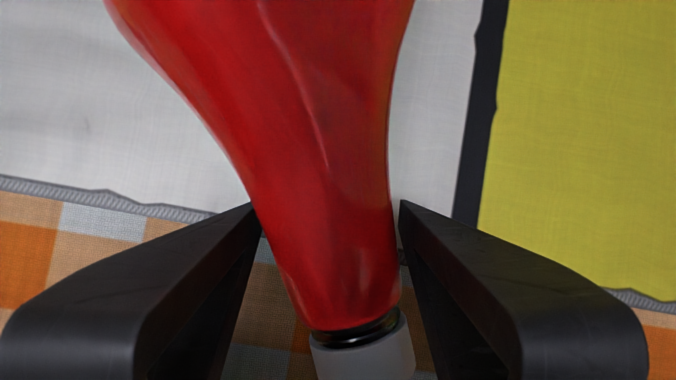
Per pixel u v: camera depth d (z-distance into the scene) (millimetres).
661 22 172
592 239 164
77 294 77
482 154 164
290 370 154
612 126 168
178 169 155
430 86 164
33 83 154
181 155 156
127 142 155
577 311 75
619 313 74
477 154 163
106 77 156
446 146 163
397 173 161
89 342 69
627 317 74
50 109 154
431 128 163
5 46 154
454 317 116
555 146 166
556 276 87
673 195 168
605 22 171
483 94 165
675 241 166
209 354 107
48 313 71
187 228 112
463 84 165
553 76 168
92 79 155
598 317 74
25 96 153
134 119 155
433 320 116
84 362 68
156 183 154
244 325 154
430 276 124
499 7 168
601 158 167
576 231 164
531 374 71
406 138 162
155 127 156
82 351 69
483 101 165
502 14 168
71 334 69
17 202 152
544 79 167
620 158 167
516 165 164
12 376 68
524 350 71
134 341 69
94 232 153
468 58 166
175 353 107
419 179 161
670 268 166
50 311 72
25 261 150
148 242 102
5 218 151
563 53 169
